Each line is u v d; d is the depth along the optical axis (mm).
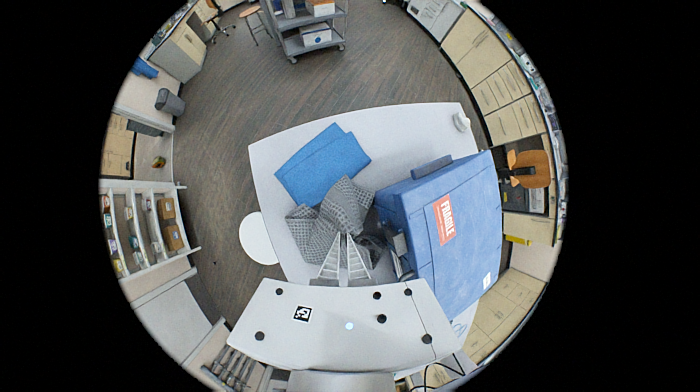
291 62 1158
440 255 155
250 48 1211
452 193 157
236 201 1173
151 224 652
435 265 155
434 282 155
